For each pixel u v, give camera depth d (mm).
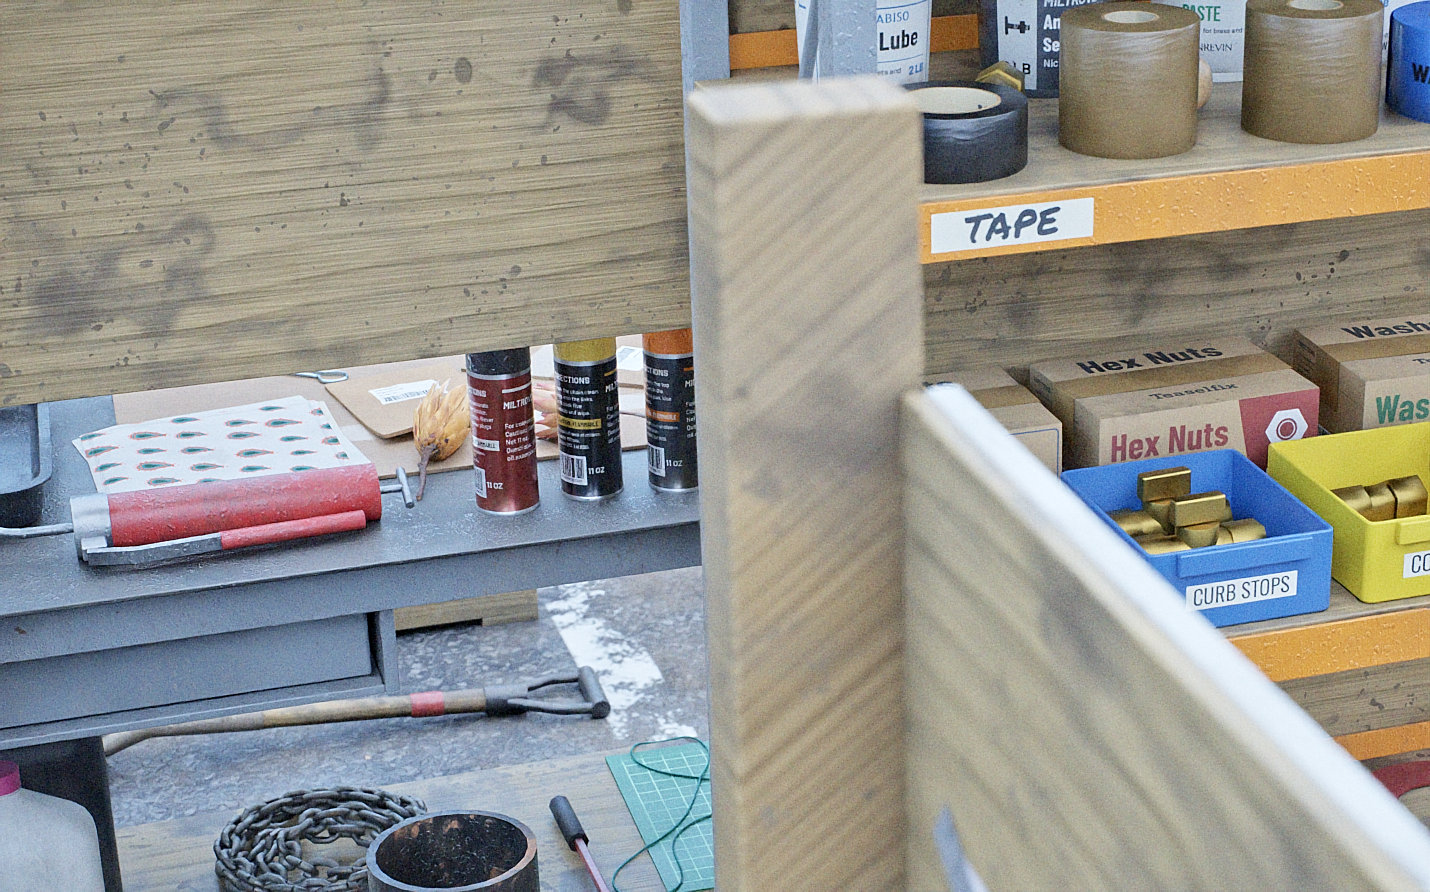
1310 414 2556
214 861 3321
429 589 2798
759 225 913
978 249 2118
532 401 2816
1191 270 2698
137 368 2585
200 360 2601
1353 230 2740
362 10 2532
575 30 2602
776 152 906
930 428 924
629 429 3042
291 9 2512
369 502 2793
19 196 2495
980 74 2305
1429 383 2584
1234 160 2181
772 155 906
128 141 2508
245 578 2694
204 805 4072
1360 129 2230
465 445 3002
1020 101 2156
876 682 991
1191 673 749
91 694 2766
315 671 2834
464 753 4216
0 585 2684
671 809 3424
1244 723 721
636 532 2848
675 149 2675
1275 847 702
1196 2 2385
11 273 2517
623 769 3521
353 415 3086
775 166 908
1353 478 2557
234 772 4166
